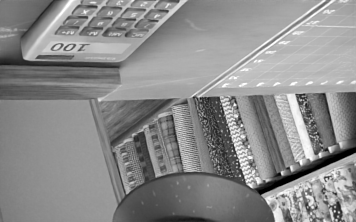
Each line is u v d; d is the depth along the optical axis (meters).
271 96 3.400
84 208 0.725
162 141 4.258
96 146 0.768
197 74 0.849
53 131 0.750
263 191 3.913
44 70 0.725
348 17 0.767
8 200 0.687
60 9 0.584
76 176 0.738
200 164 4.108
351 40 0.840
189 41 0.746
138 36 0.654
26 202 0.696
